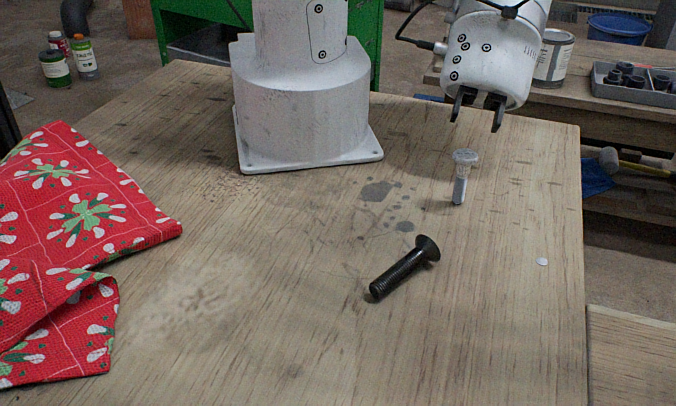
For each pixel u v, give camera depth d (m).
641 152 2.052
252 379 0.308
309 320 0.344
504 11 0.422
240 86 0.460
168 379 0.306
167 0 1.781
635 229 1.801
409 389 0.306
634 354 0.330
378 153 0.495
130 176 0.465
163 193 0.447
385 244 0.404
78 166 0.463
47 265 0.344
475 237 0.414
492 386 0.309
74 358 0.311
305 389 0.304
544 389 0.308
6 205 0.399
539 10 0.438
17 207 0.402
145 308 0.346
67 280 0.334
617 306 1.521
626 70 1.427
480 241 0.410
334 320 0.344
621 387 0.311
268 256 0.390
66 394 0.297
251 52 0.496
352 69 0.472
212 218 0.422
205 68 0.650
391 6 3.547
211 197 0.444
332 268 0.382
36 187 0.413
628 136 1.431
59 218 0.402
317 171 0.480
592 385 0.312
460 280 0.376
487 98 0.443
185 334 0.332
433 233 0.416
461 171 0.423
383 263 0.388
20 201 0.404
